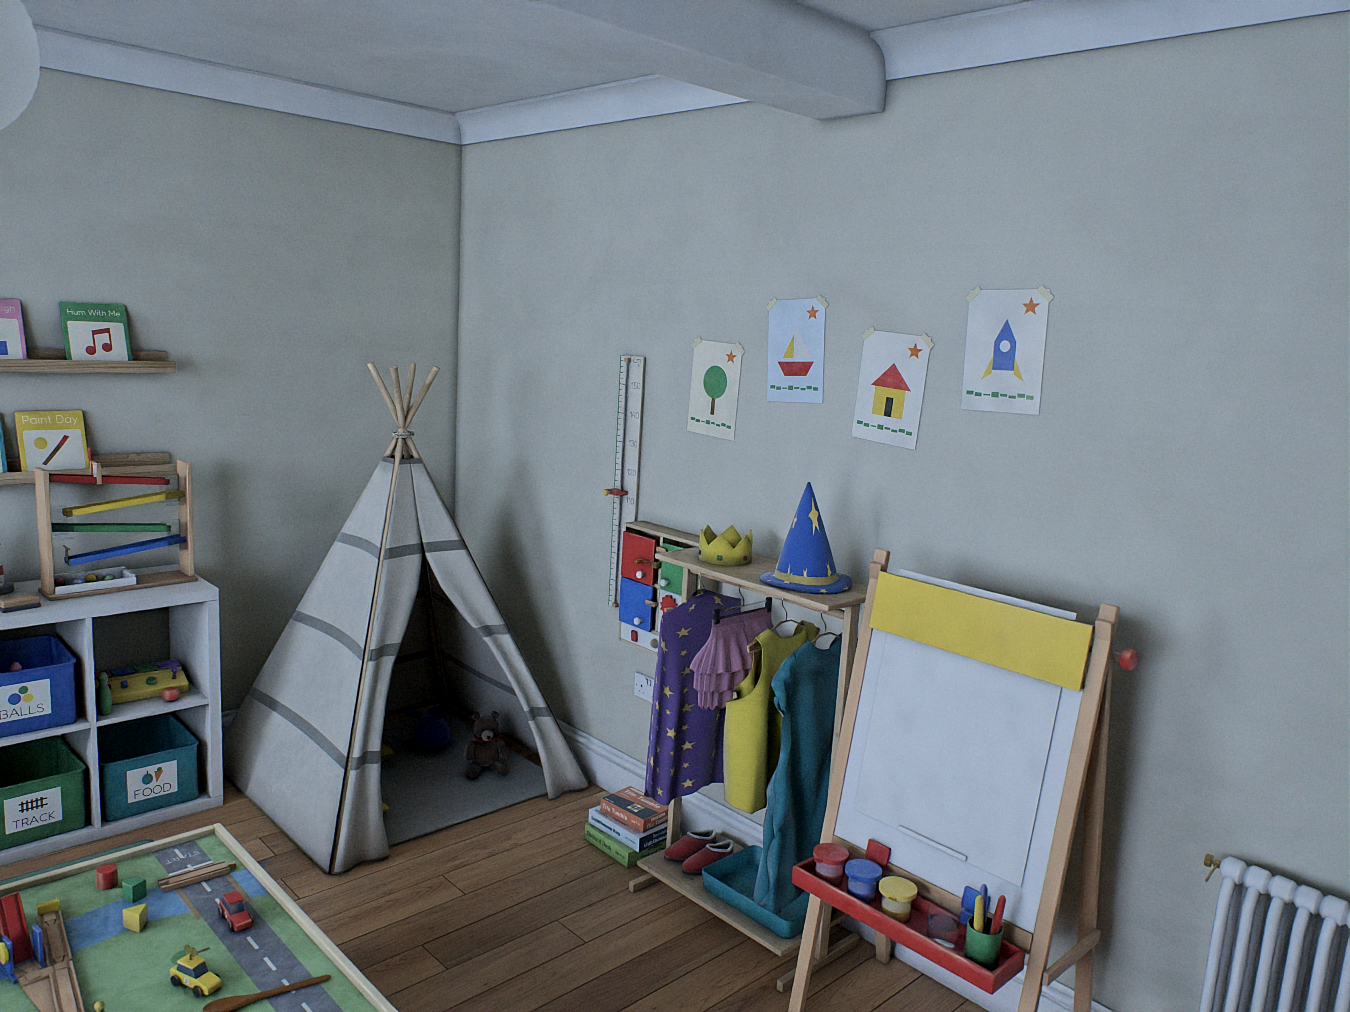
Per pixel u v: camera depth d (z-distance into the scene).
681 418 3.337
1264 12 2.018
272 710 3.603
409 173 4.005
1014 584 2.522
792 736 2.659
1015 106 2.422
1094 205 2.305
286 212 3.703
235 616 3.824
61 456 3.284
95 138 3.250
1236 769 2.181
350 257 3.897
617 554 3.590
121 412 3.437
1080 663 2.102
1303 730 2.082
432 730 3.912
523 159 3.848
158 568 3.545
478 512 4.273
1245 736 2.163
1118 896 2.393
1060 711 2.144
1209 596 2.193
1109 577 2.348
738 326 3.122
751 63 2.321
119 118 3.287
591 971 2.717
